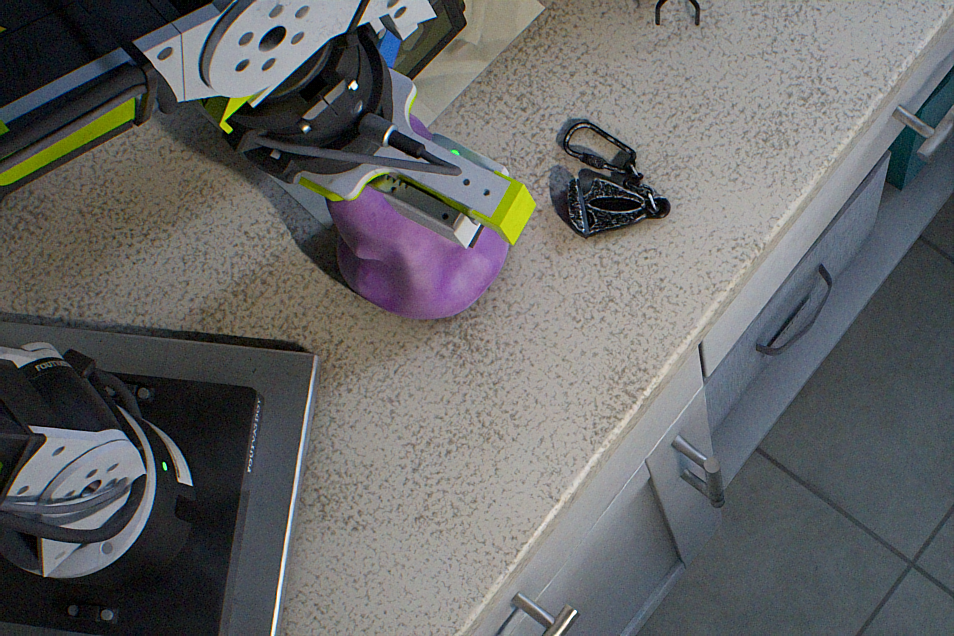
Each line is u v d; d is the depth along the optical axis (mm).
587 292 893
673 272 895
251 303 893
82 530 709
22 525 673
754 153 905
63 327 891
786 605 1768
